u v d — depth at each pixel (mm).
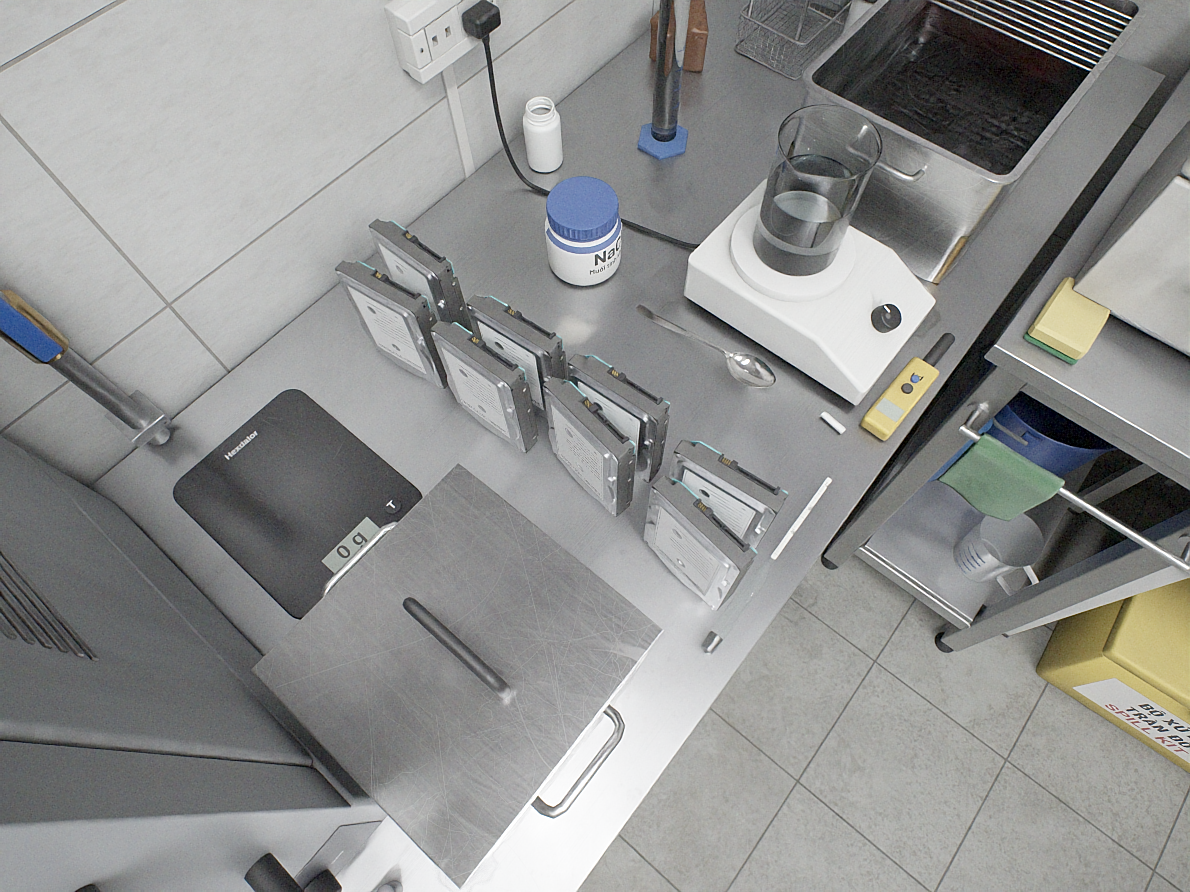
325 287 882
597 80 1041
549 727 499
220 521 731
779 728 1475
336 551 716
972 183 744
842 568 1621
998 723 1476
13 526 431
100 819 252
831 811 1408
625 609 534
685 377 821
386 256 751
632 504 754
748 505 606
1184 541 879
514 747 493
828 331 759
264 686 578
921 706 1491
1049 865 1365
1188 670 1269
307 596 697
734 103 1017
